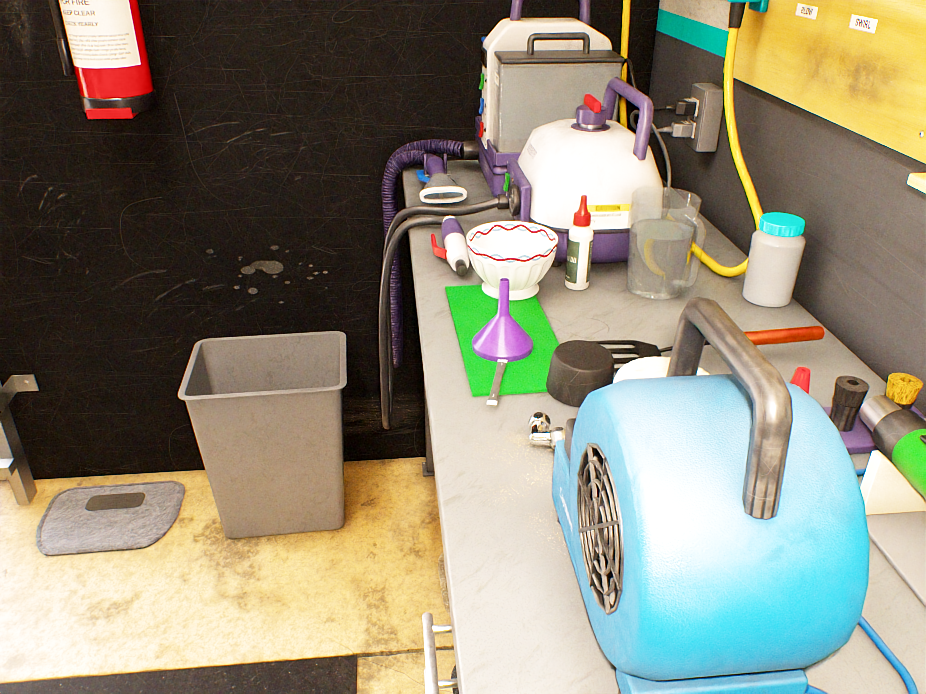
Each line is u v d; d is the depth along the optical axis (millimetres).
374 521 2078
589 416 586
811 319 1146
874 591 684
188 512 2106
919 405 952
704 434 500
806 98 1140
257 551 1978
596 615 593
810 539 476
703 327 525
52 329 2006
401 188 1917
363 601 1835
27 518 2083
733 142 1316
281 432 1854
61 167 1810
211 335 2060
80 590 1862
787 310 1171
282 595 1851
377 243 1981
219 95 1768
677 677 518
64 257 1916
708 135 1481
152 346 2058
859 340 1068
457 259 1268
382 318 1528
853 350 1083
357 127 1834
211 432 1826
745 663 506
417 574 1911
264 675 1651
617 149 1239
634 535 486
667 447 492
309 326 2076
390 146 1864
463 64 1789
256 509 1972
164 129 1792
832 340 1089
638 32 1794
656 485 482
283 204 1907
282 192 1892
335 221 1941
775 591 476
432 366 1022
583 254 1200
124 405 2136
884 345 1014
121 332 2029
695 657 494
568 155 1231
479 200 1619
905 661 619
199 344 1980
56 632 1753
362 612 1807
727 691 548
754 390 455
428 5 1721
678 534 471
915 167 939
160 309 2009
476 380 983
